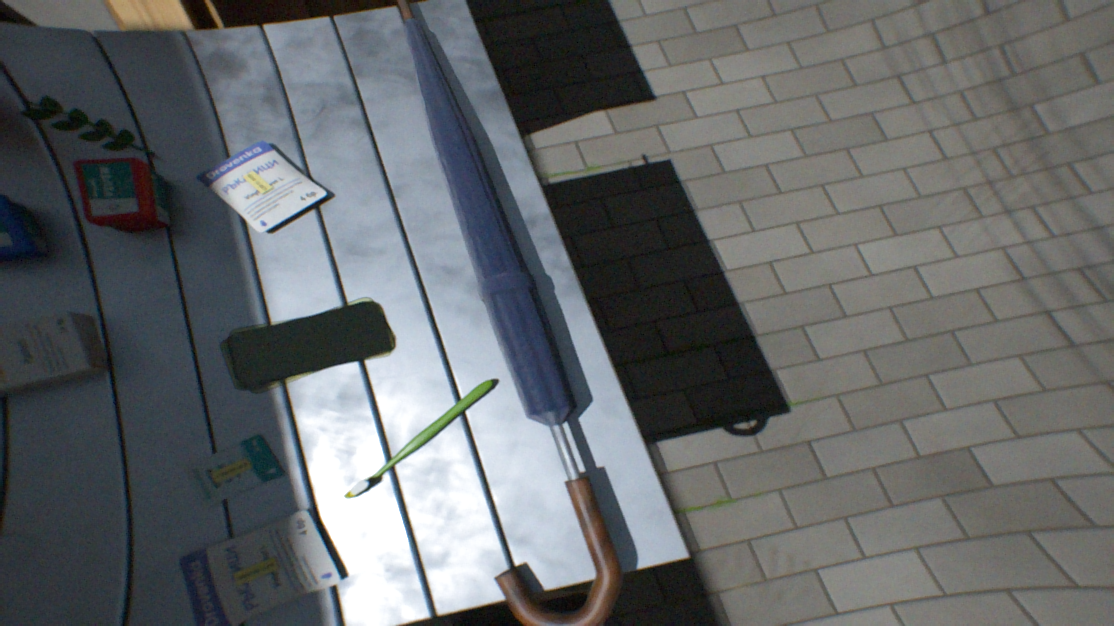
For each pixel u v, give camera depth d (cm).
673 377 124.6
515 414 53.9
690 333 127.2
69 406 54.5
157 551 51.1
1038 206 134.4
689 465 119.7
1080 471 119.1
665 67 145.7
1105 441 120.6
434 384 54.7
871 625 111.8
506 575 48.2
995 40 145.4
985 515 116.8
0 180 60.5
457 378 54.9
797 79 144.3
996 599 113.2
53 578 50.9
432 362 55.3
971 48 145.2
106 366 55.1
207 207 59.9
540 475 52.4
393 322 56.4
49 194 60.3
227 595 48.8
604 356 55.3
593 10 150.5
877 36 147.0
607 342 126.8
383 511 51.7
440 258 58.1
